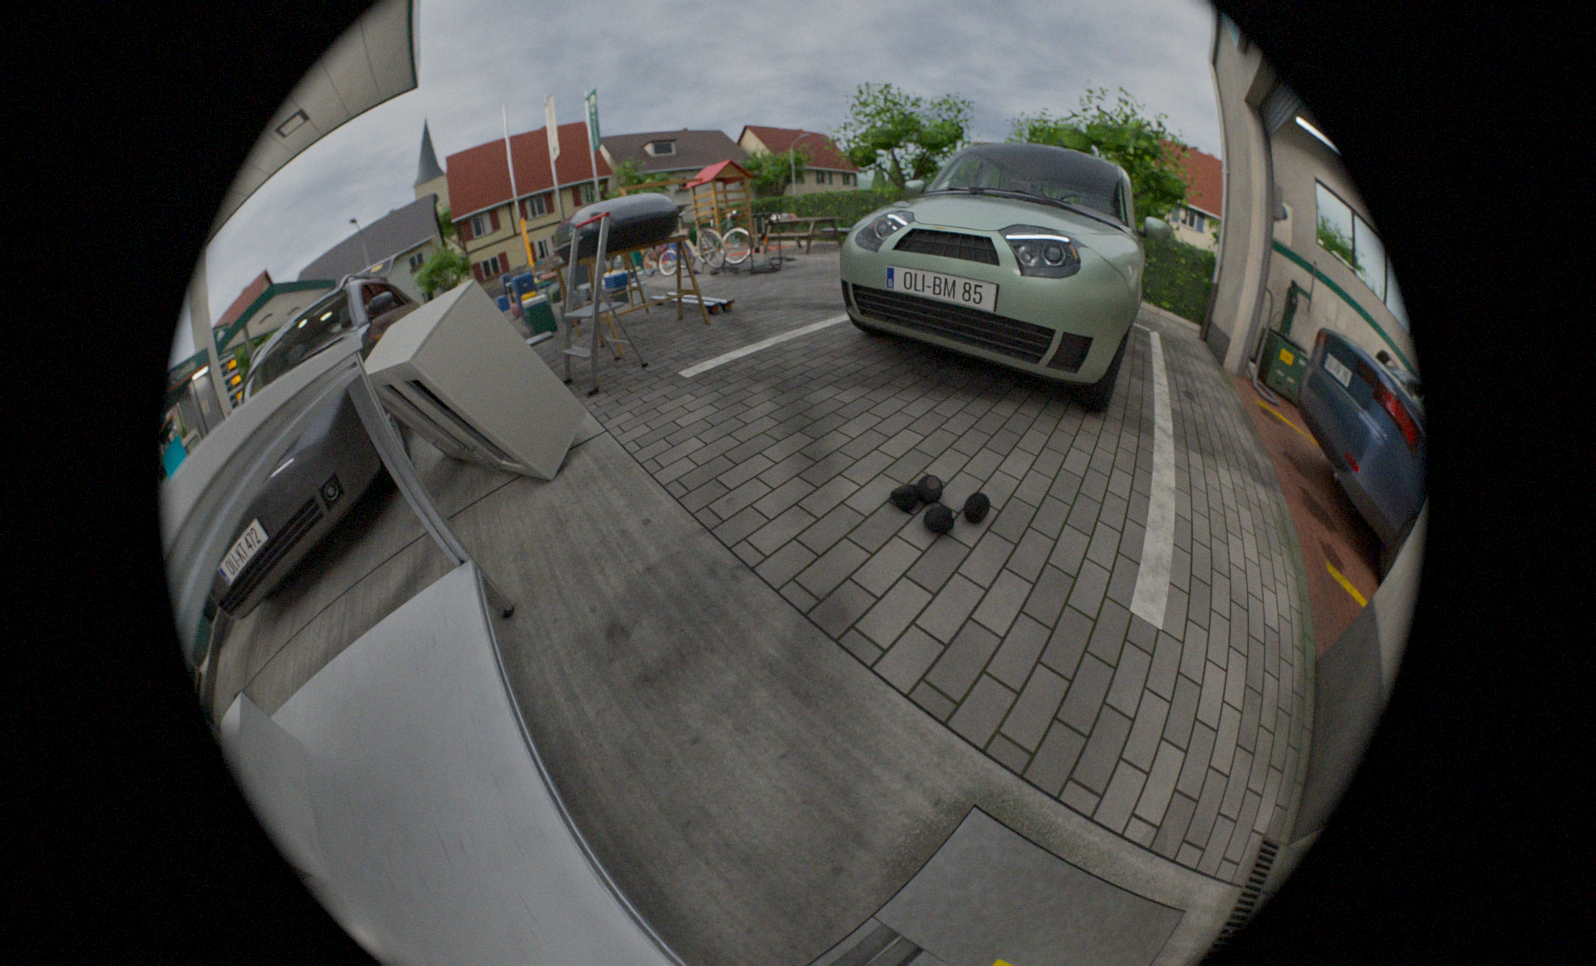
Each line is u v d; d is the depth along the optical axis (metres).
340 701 0.348
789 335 2.485
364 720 0.344
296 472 0.636
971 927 0.291
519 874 0.242
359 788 0.220
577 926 0.201
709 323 2.887
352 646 0.473
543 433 1.289
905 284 1.499
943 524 0.994
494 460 1.374
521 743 0.417
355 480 0.983
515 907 0.193
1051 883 0.314
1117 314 1.052
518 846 0.279
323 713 0.298
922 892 0.372
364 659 0.458
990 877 0.365
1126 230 1.229
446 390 0.857
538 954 0.137
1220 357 2.381
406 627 0.553
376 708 0.379
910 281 1.474
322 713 0.296
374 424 0.468
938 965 0.238
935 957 0.255
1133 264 1.023
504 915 0.173
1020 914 0.283
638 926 0.230
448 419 1.083
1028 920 0.265
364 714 0.355
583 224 1.766
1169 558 0.824
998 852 0.402
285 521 0.589
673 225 2.330
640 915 0.258
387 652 0.491
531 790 0.357
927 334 1.591
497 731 0.422
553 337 3.451
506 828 0.297
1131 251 1.055
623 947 0.191
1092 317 1.073
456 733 0.400
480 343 0.943
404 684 0.444
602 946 0.184
